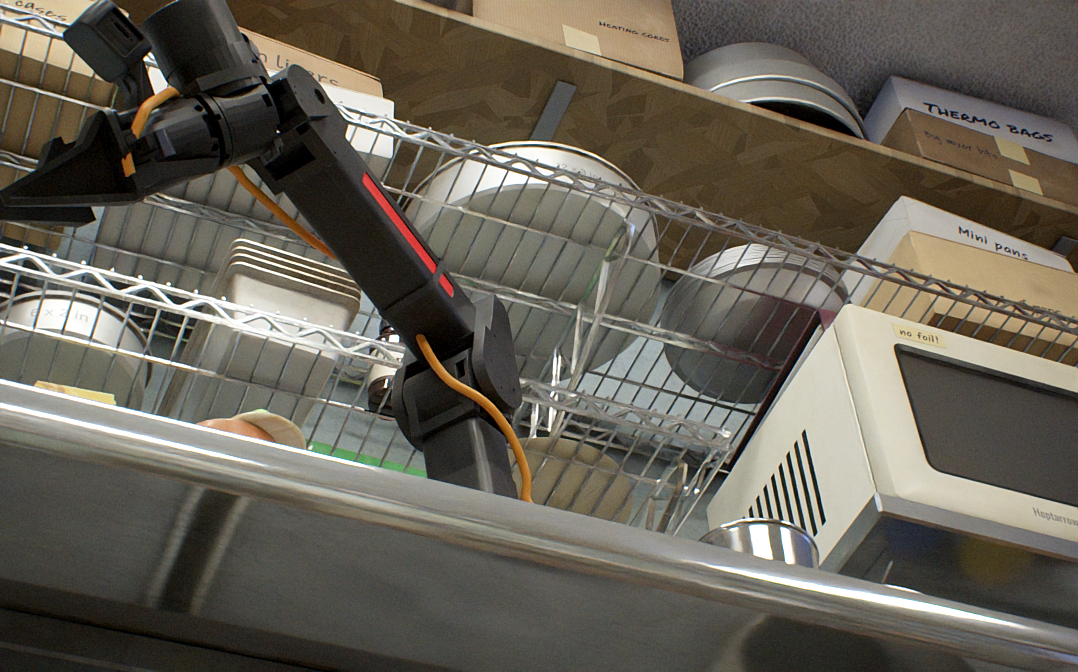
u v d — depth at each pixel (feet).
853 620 3.119
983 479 5.696
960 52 8.532
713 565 3.068
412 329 4.540
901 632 3.146
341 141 4.319
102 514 2.796
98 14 3.843
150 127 3.871
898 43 8.478
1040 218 8.062
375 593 2.961
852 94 8.661
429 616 3.009
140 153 3.701
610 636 3.072
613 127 7.591
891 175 7.849
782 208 7.939
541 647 3.082
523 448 5.599
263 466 2.830
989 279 7.209
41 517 2.793
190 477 2.773
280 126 4.173
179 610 2.962
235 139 3.982
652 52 7.594
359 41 7.235
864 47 8.482
